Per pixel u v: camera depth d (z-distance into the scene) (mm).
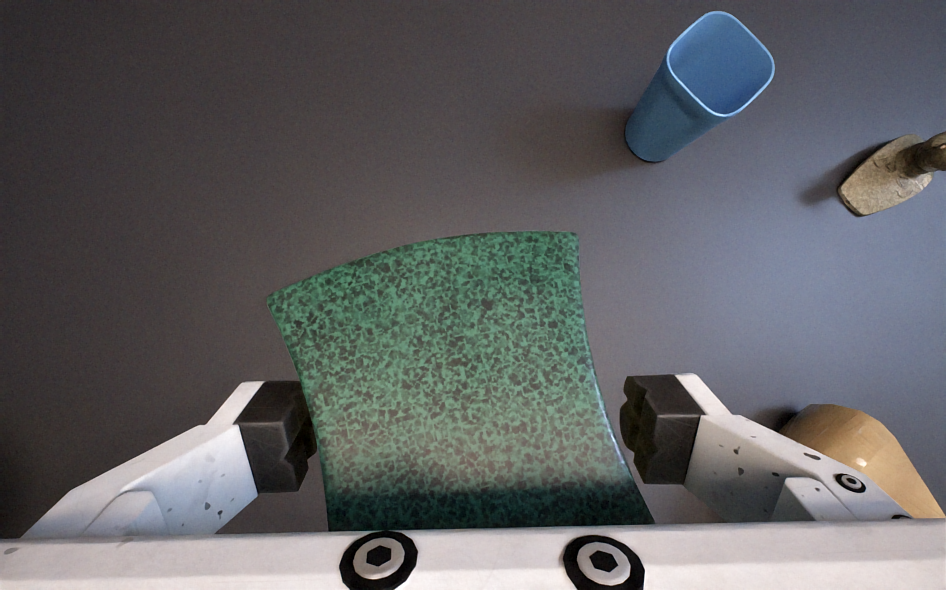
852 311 383
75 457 326
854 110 404
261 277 350
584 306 366
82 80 356
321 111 367
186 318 342
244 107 363
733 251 381
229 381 339
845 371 376
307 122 366
